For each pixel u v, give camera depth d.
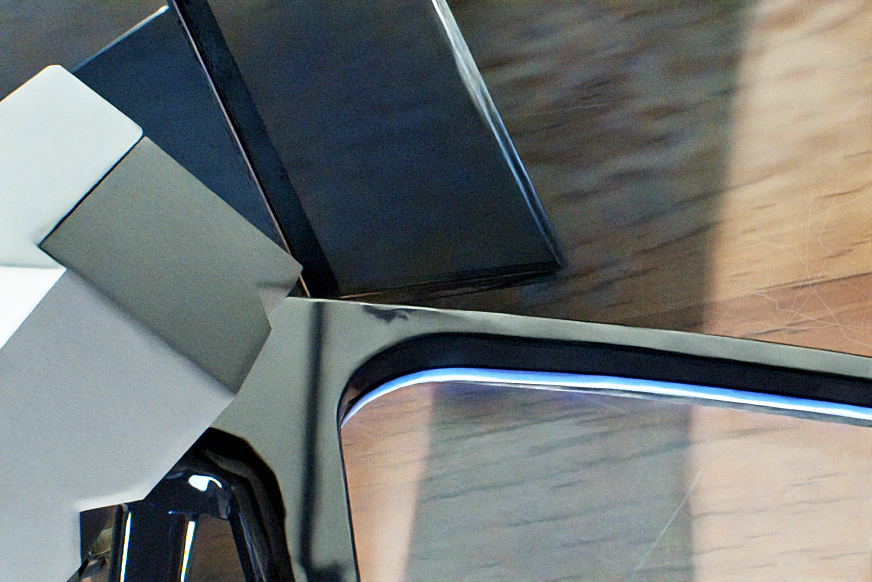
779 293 0.235
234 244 0.068
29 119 0.062
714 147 0.235
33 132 0.062
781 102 0.231
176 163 0.069
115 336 0.058
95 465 0.061
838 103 0.228
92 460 0.061
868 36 0.226
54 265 0.056
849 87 0.227
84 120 0.066
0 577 0.063
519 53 0.244
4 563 0.063
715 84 0.234
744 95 0.233
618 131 0.240
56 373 0.059
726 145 0.235
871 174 0.228
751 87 0.232
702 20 0.234
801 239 0.232
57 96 0.065
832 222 0.231
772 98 0.231
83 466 0.061
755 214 0.234
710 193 0.236
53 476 0.061
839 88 0.228
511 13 0.244
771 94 0.231
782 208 0.233
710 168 0.236
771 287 0.235
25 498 0.061
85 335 0.058
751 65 0.232
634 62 0.238
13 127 0.061
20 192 0.058
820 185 0.231
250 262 0.068
